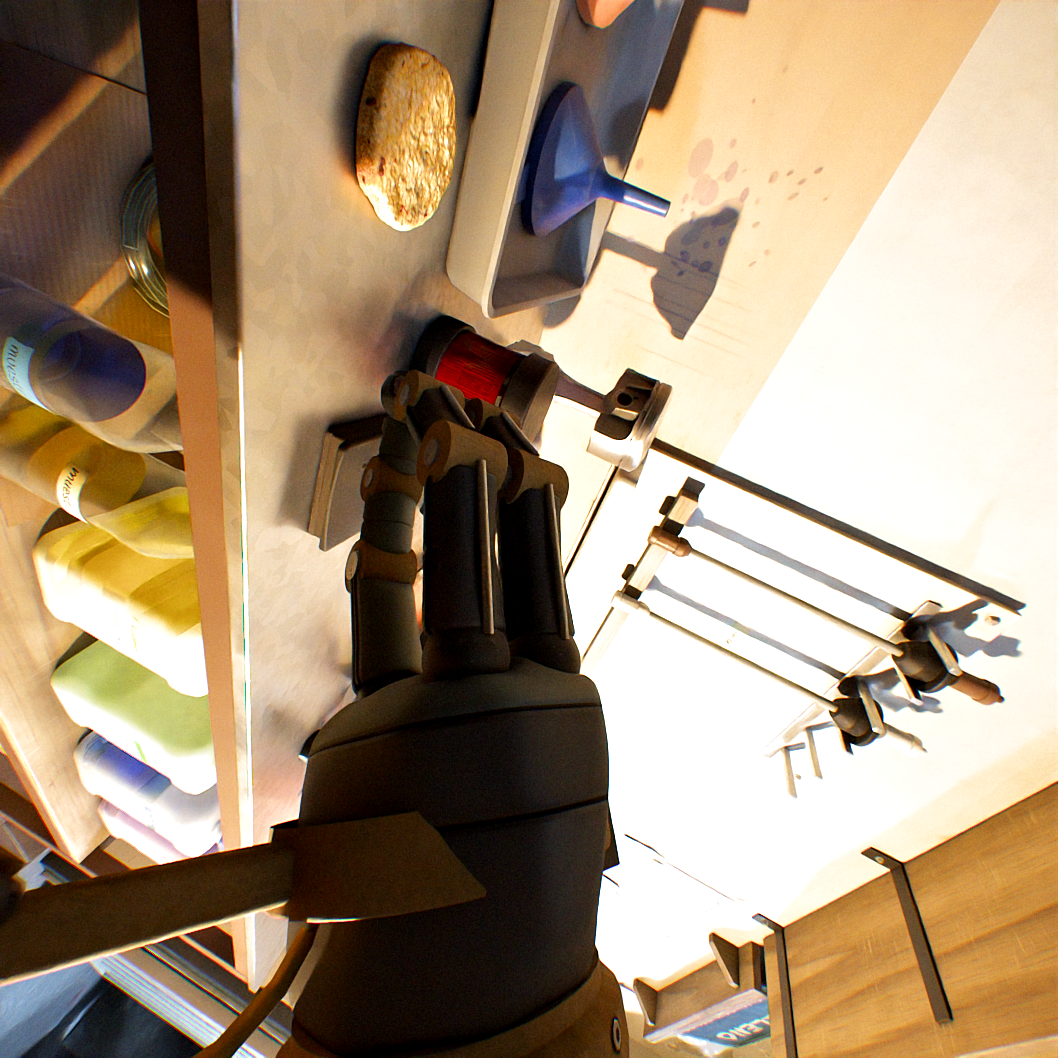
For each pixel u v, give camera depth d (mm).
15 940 52
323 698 452
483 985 64
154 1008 1869
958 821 720
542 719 75
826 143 439
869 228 455
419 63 193
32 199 385
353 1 168
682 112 463
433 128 218
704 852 951
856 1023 742
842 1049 744
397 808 71
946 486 529
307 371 231
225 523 243
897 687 639
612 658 784
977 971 625
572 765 75
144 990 1719
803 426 550
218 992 1338
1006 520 525
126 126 420
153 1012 2066
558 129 330
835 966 821
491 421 126
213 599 289
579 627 778
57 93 371
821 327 503
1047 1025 539
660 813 943
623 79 416
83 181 409
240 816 427
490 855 67
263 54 148
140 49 406
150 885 61
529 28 229
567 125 333
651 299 544
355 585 137
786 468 577
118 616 493
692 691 759
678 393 580
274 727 379
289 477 255
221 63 144
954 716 647
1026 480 502
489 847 68
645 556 649
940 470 524
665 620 664
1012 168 408
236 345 190
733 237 493
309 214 191
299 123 170
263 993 68
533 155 334
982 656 599
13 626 523
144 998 1810
